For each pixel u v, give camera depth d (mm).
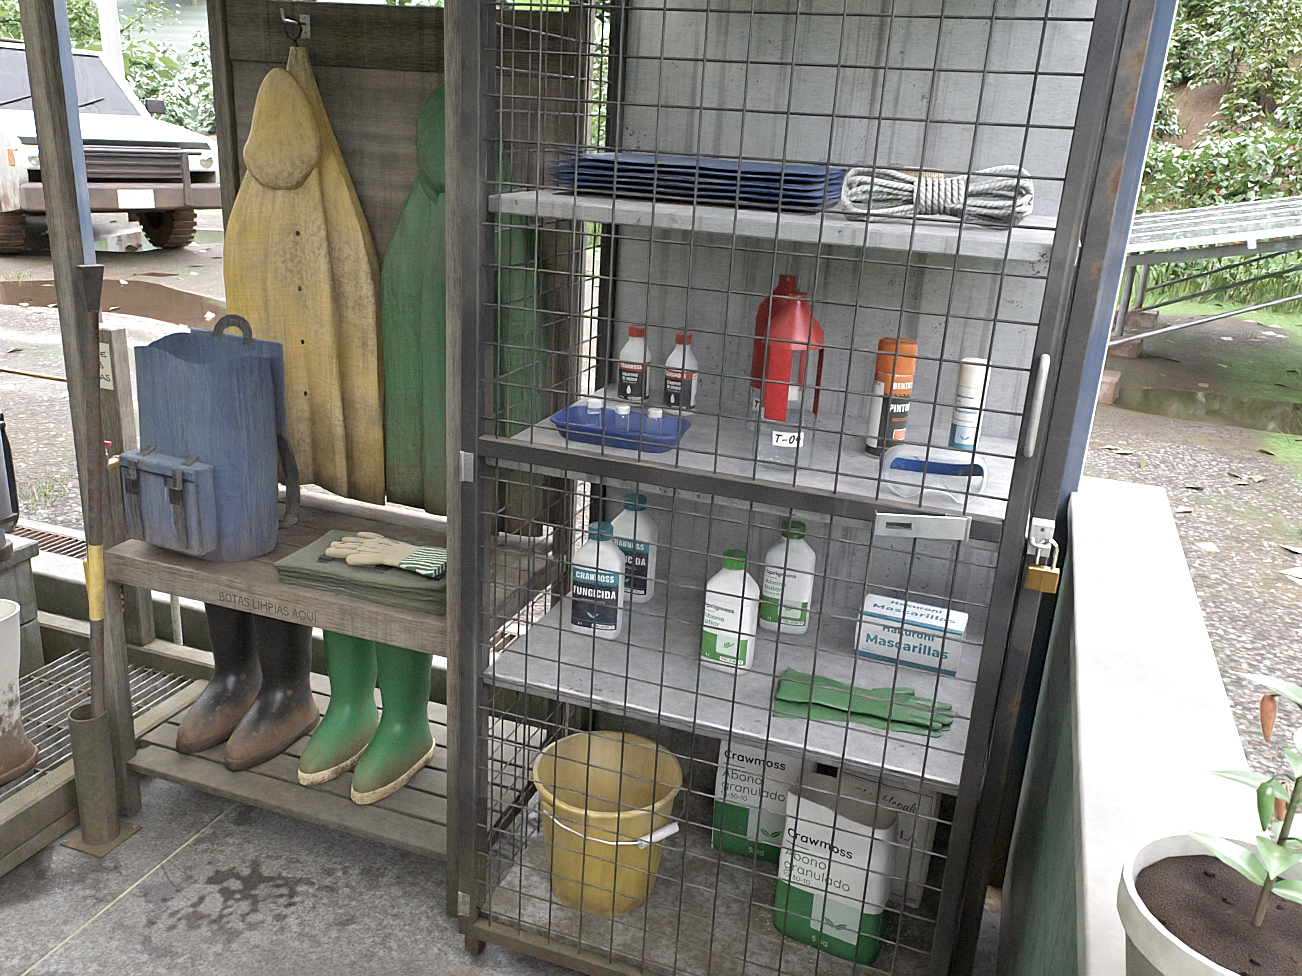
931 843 2104
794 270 2076
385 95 2246
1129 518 1947
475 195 1617
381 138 2276
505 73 2139
